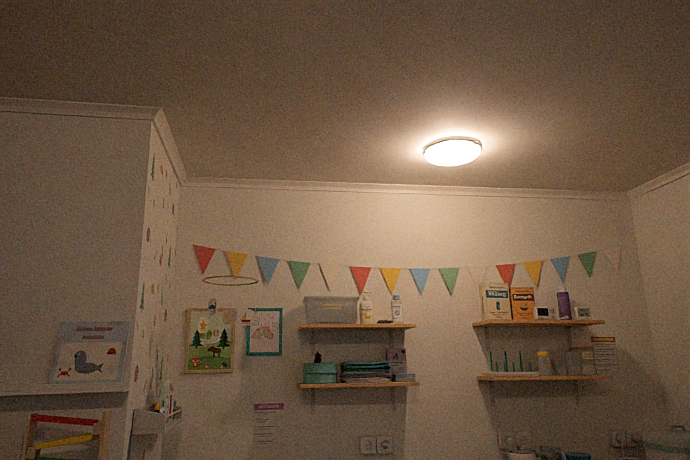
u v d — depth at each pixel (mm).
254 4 1553
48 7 1563
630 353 3070
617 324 3103
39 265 1963
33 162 2053
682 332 2899
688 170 2863
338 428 2733
